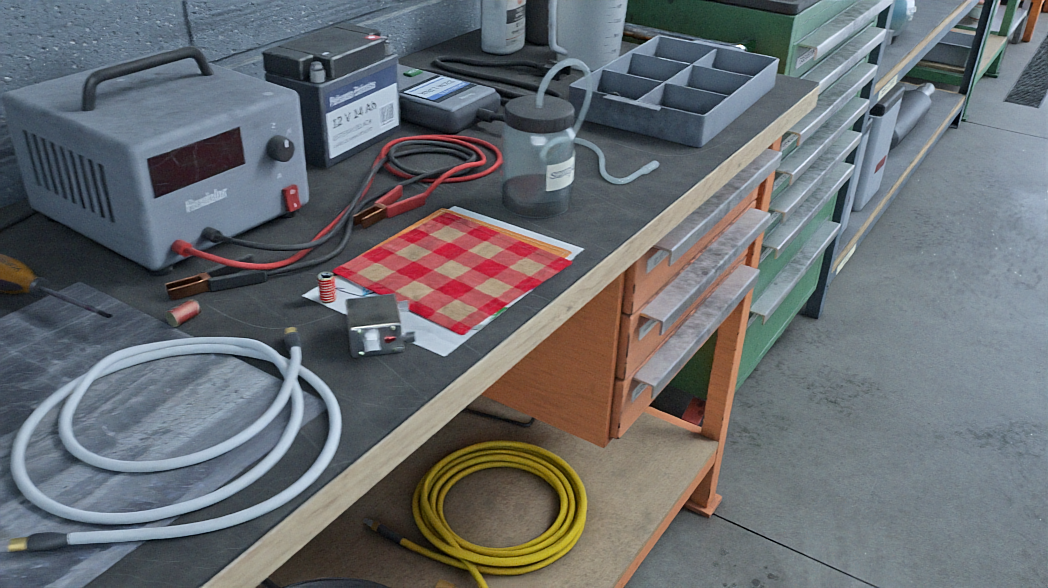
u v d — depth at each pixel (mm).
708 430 1813
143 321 835
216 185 909
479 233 989
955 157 3549
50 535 604
